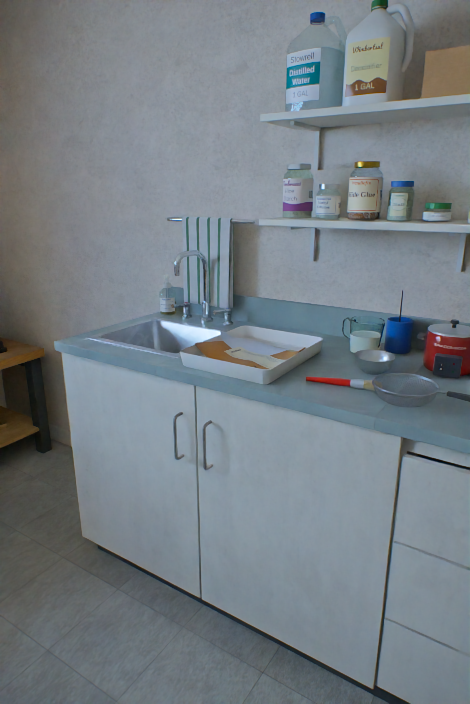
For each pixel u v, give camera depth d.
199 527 1.559
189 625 1.660
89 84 2.103
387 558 1.205
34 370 2.623
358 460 1.180
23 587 1.822
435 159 1.459
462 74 1.202
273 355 1.475
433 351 1.372
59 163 2.323
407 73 1.442
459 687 1.187
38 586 1.827
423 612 1.188
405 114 1.350
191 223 1.897
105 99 2.076
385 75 1.306
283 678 1.478
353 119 1.439
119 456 1.678
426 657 1.216
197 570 1.607
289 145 1.691
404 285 1.601
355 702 1.408
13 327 2.875
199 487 1.502
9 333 2.913
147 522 1.686
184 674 1.491
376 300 1.664
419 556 1.156
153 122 1.973
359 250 1.652
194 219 1.886
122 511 1.748
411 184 1.374
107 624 1.665
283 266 1.821
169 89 1.894
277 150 1.720
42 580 1.855
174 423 1.439
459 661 1.169
